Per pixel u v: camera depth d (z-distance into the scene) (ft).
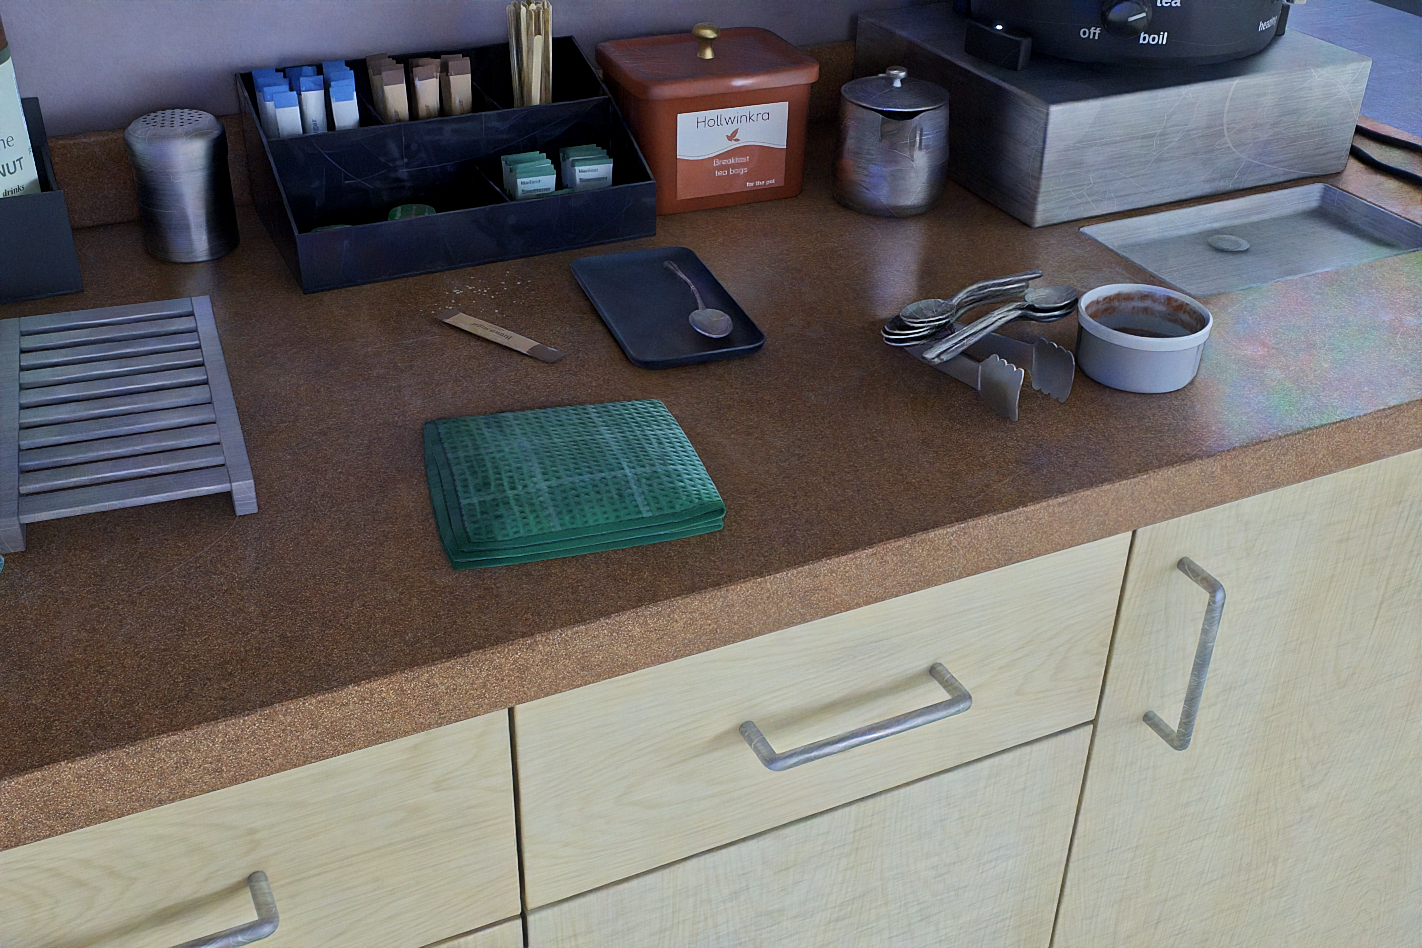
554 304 3.455
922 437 2.973
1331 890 4.264
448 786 2.619
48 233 3.366
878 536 2.675
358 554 2.599
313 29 3.836
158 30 3.678
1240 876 3.996
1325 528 3.387
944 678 2.991
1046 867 3.567
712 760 2.880
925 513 2.741
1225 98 3.946
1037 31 3.930
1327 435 3.057
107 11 3.608
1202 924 4.033
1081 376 3.204
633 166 3.817
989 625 3.042
